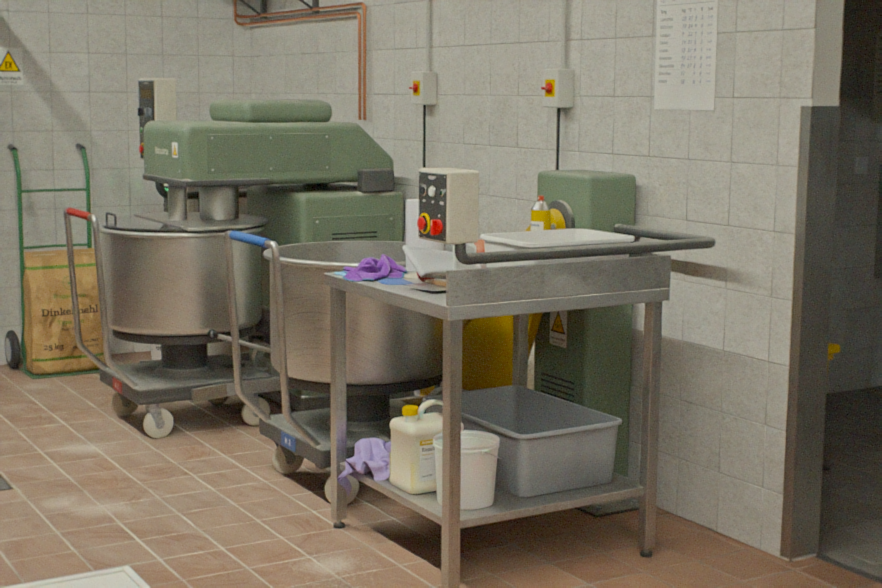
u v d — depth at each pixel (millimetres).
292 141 5707
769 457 4219
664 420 4650
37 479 5011
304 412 5123
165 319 5507
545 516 4611
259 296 5800
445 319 3716
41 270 6767
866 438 5690
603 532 4450
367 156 5898
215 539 4350
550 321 4771
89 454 5357
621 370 4697
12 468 5154
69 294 6796
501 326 4942
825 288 4098
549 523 4536
